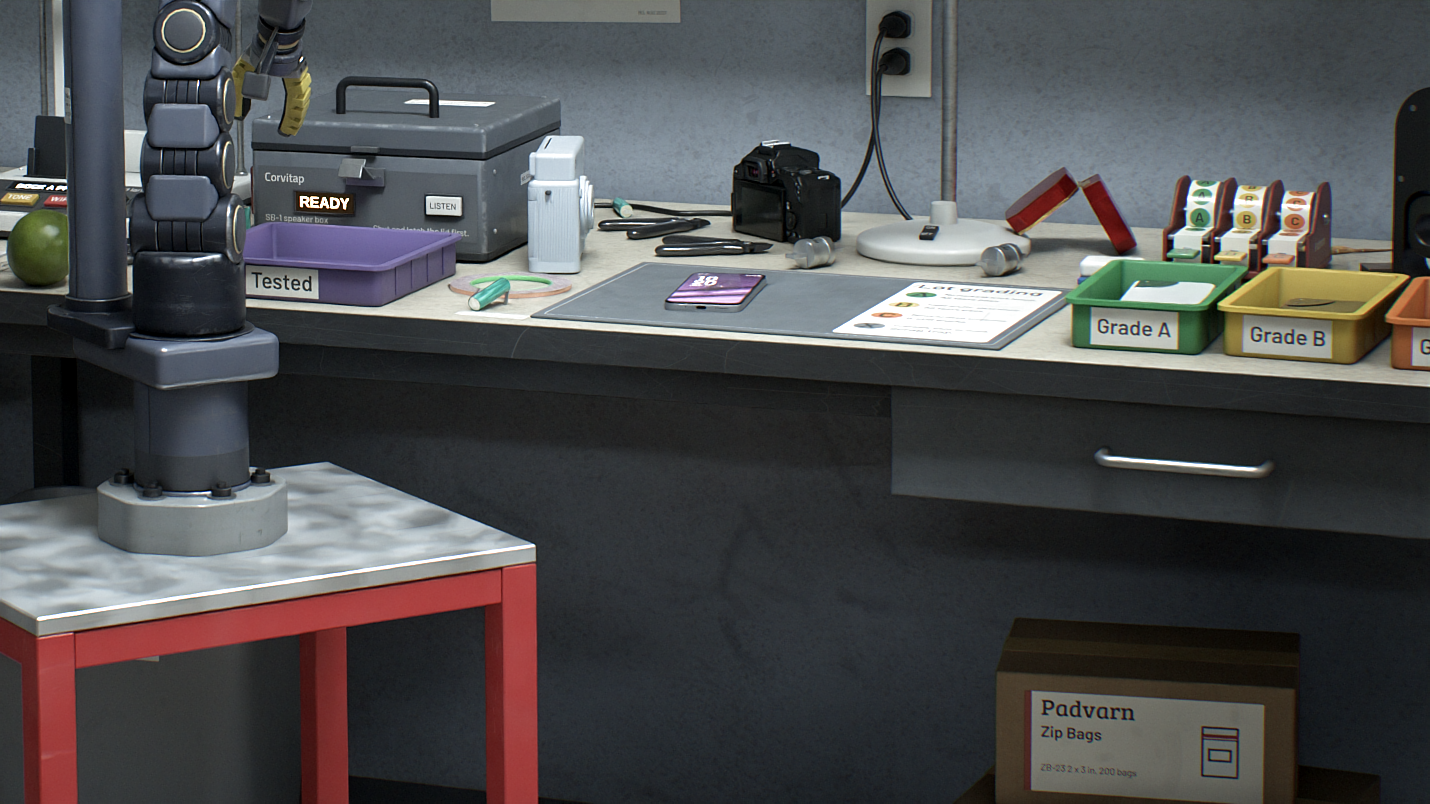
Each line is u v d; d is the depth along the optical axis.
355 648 4.741
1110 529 4.378
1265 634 4.057
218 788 4.292
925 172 4.398
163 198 3.616
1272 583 4.320
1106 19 4.300
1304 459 3.588
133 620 3.454
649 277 4.031
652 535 4.579
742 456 4.525
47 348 4.079
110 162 3.686
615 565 4.602
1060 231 4.278
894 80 4.392
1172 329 3.644
